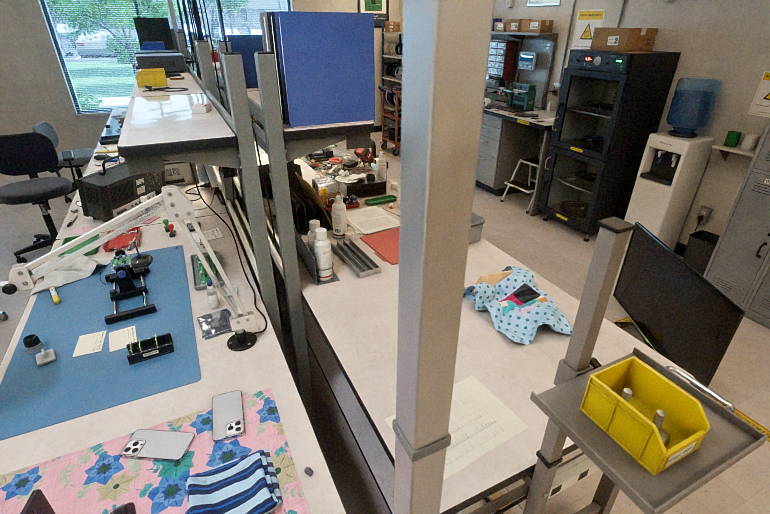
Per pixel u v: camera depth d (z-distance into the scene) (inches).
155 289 62.69
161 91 78.84
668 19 129.35
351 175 97.26
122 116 101.65
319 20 48.19
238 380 47.02
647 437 23.73
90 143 227.15
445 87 13.83
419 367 19.46
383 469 63.93
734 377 92.06
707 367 80.58
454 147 15.01
